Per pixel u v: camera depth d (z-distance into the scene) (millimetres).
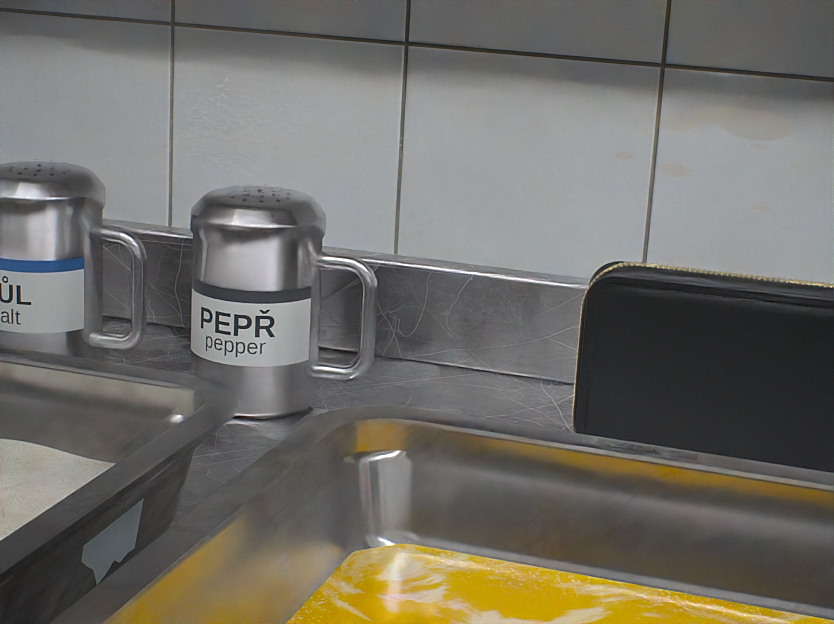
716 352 732
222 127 965
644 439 751
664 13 868
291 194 812
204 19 952
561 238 916
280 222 783
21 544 487
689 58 869
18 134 1010
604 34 880
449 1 903
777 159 868
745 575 589
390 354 930
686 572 596
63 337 842
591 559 606
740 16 856
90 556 562
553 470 611
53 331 838
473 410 844
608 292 739
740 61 861
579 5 881
